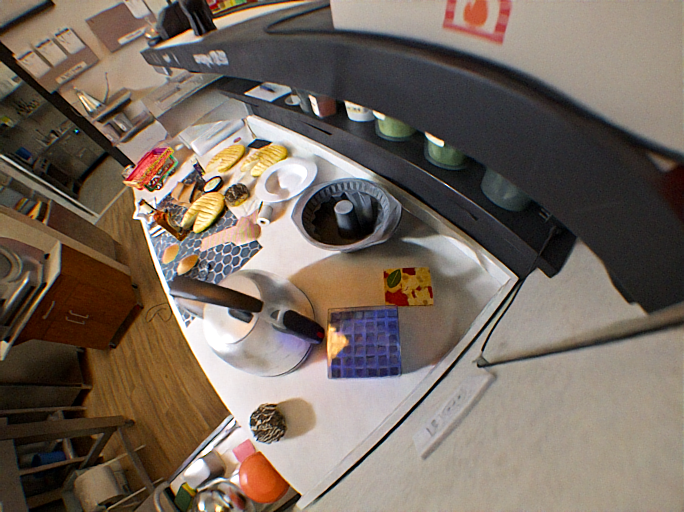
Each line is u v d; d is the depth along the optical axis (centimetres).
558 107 5.6
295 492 56.3
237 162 73.8
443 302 56.6
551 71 5.5
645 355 6.9
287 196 62.7
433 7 5.7
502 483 9.8
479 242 55.3
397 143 35.4
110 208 200.6
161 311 151.8
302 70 11.1
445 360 48.0
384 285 56.3
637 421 5.5
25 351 79.4
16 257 53.0
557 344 16.2
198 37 15.8
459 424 21.7
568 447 7.9
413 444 28.3
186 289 27.6
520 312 34.1
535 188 8.8
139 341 144.4
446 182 32.5
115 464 108.6
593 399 8.6
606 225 7.1
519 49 5.5
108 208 201.3
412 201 59.2
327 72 10.3
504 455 11.7
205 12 13.4
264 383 51.4
